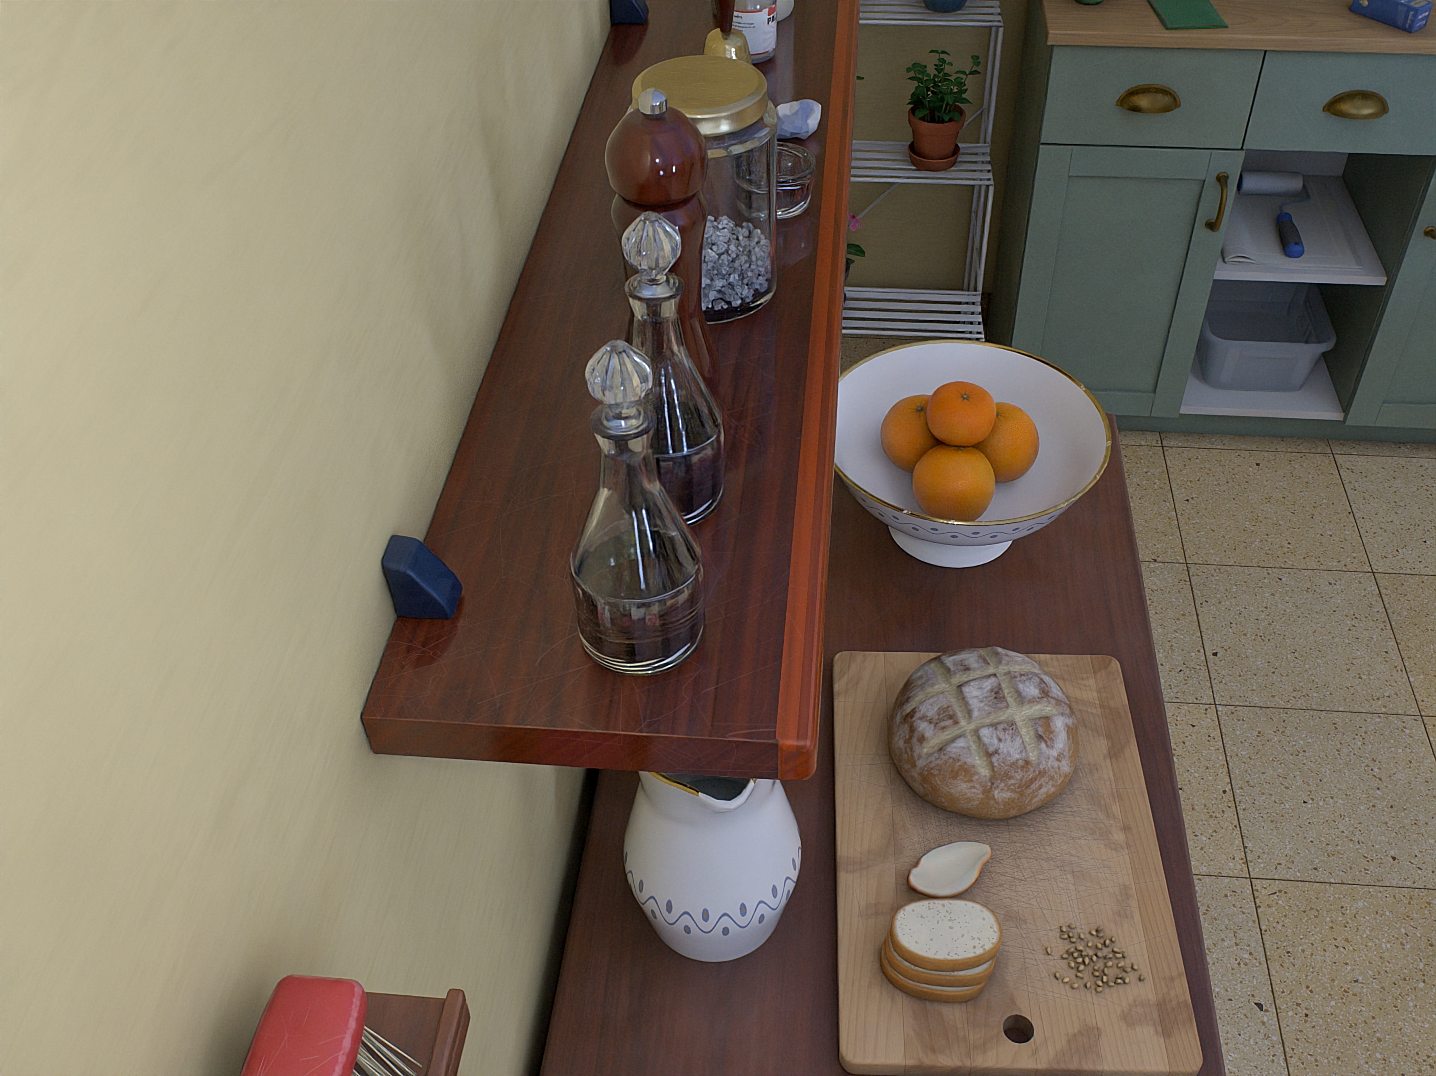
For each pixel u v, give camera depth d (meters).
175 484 0.432
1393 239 2.464
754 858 0.953
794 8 1.144
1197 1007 0.998
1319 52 2.185
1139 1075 0.950
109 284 0.387
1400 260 2.433
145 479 0.413
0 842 0.348
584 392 0.775
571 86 0.989
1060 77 2.257
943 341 1.382
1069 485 1.293
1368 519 2.604
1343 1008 1.899
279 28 0.491
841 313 0.827
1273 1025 1.885
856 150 2.838
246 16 0.465
